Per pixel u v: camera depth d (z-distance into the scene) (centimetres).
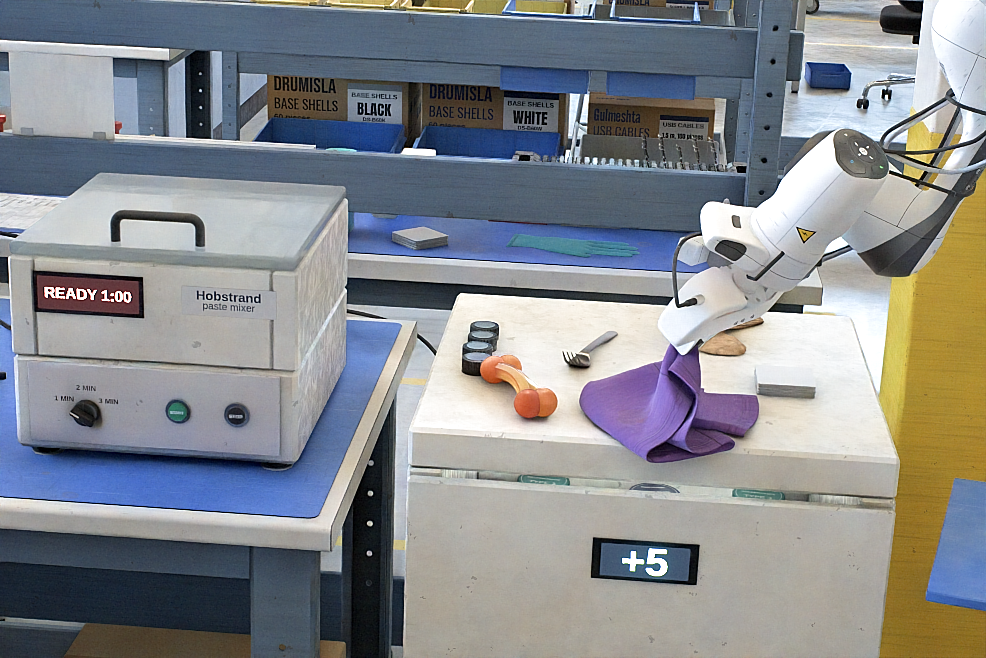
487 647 210.2
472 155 508.8
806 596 204.9
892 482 201.8
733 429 205.0
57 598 320.9
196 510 205.1
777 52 273.7
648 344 236.0
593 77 471.3
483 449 204.7
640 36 280.8
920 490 266.0
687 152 503.1
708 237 194.3
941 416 262.2
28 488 208.9
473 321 242.4
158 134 489.4
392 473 275.2
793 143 681.9
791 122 858.8
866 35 1127.2
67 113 293.7
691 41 280.3
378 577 284.6
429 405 211.7
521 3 494.1
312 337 220.2
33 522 205.1
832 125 855.7
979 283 255.7
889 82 894.7
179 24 286.3
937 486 265.6
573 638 209.0
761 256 194.5
